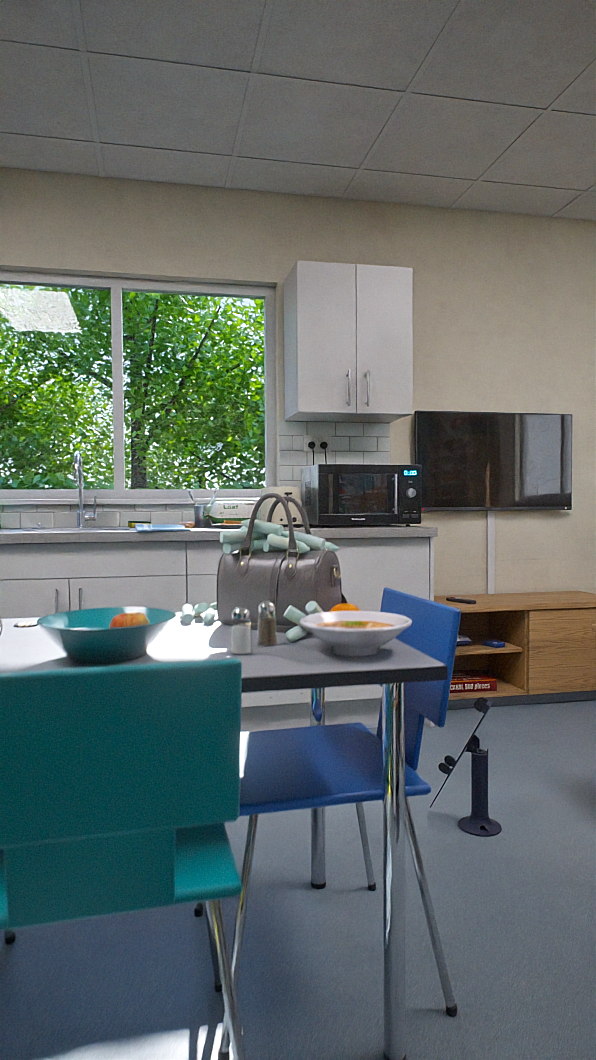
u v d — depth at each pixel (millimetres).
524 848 1991
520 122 2840
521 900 1729
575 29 2293
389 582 3020
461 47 2376
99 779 895
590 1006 1364
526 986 1421
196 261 3375
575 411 3830
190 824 939
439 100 2675
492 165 3185
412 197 3514
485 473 3657
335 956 1518
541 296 3765
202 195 3371
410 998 1388
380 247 3567
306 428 3512
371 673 1130
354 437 3564
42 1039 1289
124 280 3375
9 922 904
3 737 855
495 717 3229
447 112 2764
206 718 915
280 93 2629
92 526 3307
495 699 3399
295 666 1156
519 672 3445
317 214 3493
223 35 2307
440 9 2195
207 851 1087
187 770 922
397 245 3586
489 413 3652
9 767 864
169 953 1532
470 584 3731
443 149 3047
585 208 3662
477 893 1761
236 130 2883
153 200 3324
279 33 2299
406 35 2314
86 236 3265
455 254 3654
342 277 3190
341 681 1120
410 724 1476
